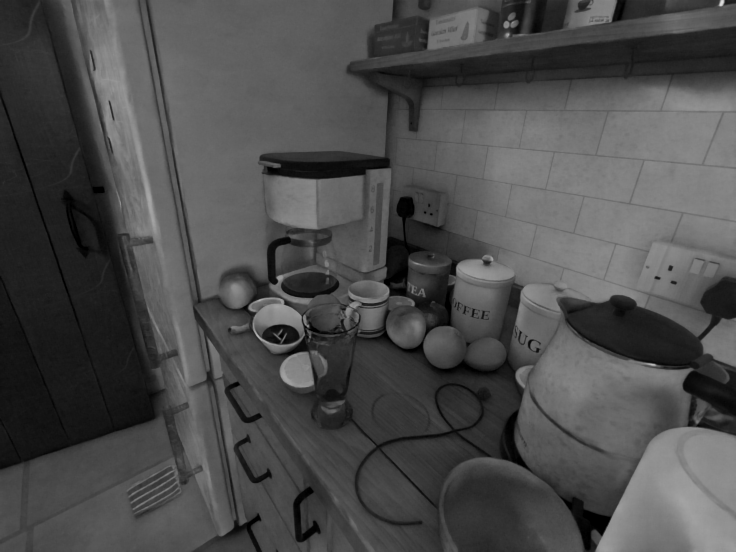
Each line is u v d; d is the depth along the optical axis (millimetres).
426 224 1019
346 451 464
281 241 730
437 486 424
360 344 687
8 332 1224
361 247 793
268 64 766
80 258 1255
